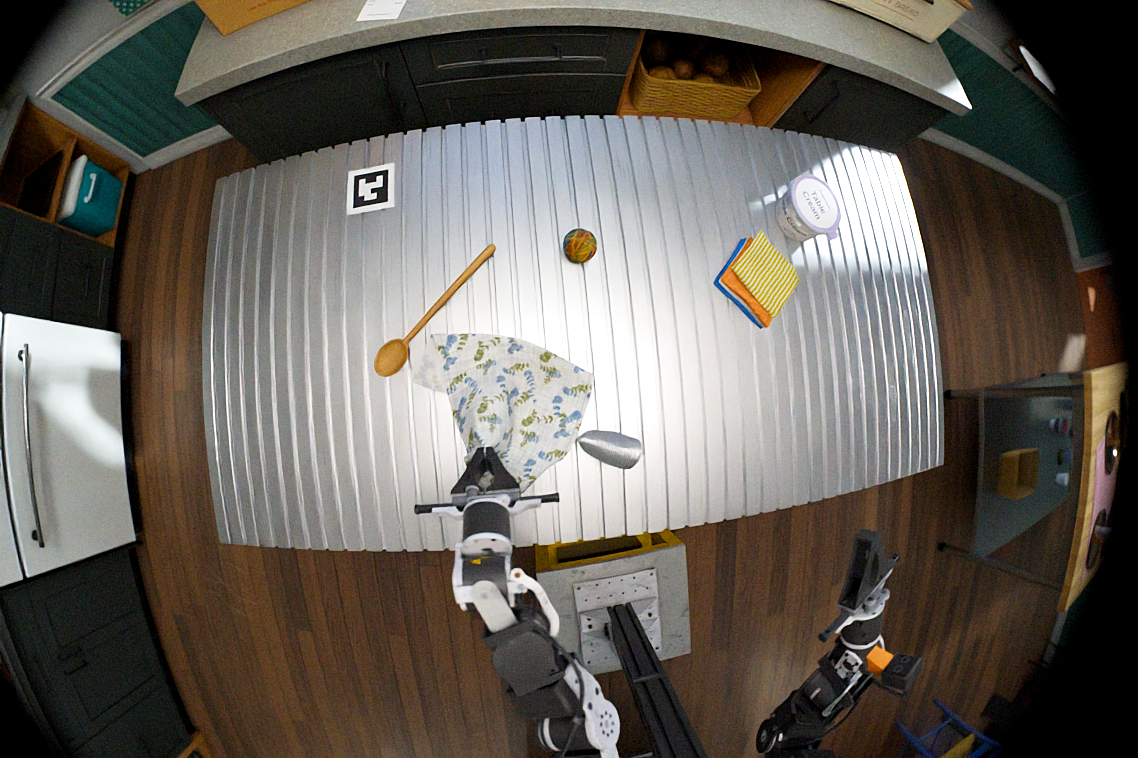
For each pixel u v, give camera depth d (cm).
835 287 69.0
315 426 67.9
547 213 69.2
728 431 68.0
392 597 140.7
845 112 76.7
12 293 78.1
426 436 67.9
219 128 138.1
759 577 141.2
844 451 68.0
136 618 123.1
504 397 64.1
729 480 67.7
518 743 138.4
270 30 53.6
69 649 79.8
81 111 87.4
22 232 78.9
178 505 141.3
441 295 68.7
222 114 67.0
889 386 68.4
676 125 71.2
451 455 67.8
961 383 144.2
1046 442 118.3
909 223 70.2
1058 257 148.2
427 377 68.1
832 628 35.5
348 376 68.3
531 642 37.9
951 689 137.6
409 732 138.4
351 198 69.2
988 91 91.8
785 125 87.3
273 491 67.4
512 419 65.6
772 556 141.5
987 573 140.5
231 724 137.2
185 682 137.8
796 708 43.9
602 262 70.2
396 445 67.8
